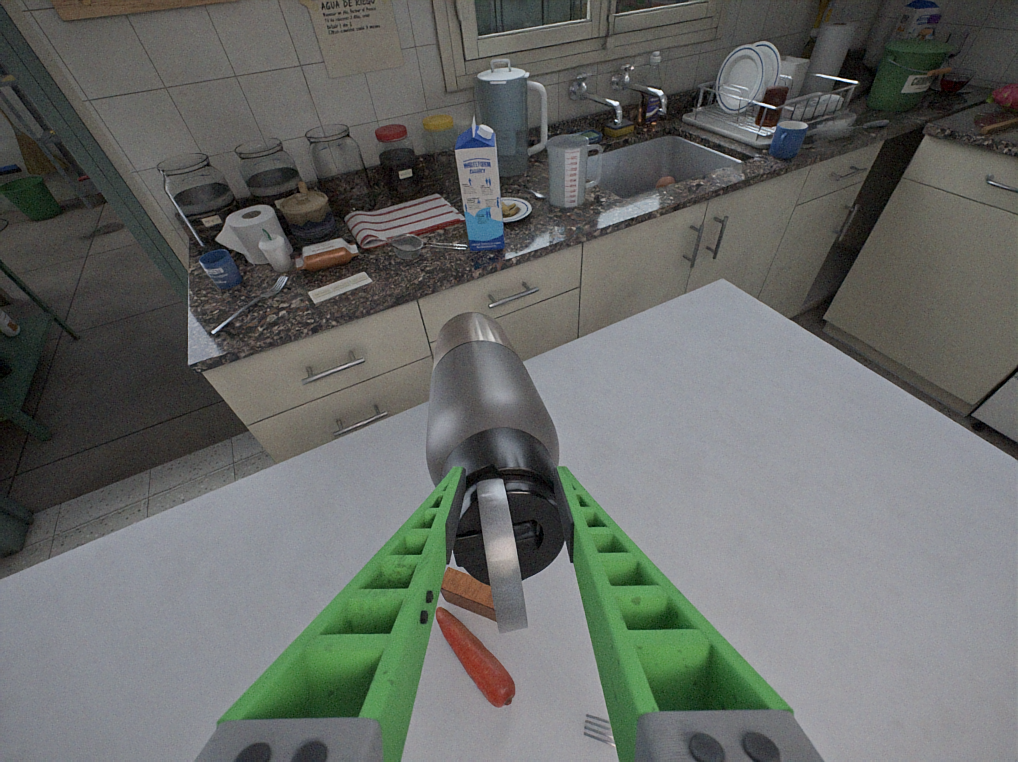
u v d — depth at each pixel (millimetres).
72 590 711
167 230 1166
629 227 1169
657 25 1429
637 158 1579
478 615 651
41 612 689
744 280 1612
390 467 839
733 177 1247
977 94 1621
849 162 1462
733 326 1064
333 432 1078
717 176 1258
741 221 1384
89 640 657
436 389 267
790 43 1749
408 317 1014
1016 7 1540
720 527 722
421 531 120
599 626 91
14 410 1756
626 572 106
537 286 1145
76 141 978
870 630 610
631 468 808
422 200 1244
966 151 1363
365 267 1023
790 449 817
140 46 941
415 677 86
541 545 180
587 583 105
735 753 58
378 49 1136
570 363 1007
